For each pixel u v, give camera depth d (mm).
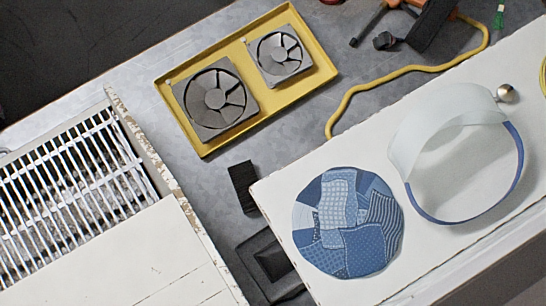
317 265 1089
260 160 1630
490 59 1168
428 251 1107
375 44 1680
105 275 1113
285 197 1110
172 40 1668
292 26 1686
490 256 802
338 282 1091
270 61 1652
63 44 2483
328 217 1099
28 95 2444
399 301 919
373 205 1108
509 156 1141
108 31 2500
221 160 1625
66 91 2454
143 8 2521
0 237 1451
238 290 1121
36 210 1465
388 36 1665
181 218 1136
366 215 1104
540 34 1181
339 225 1099
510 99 1147
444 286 794
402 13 1710
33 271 1535
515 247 729
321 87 1667
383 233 1100
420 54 1695
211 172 1619
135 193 1579
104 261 1117
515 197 1129
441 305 651
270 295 1576
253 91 1654
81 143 1592
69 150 1588
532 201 1130
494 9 1726
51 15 2499
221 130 1607
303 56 1647
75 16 2503
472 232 1116
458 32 1710
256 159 1630
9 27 2483
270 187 1111
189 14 2526
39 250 1459
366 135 1134
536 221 867
